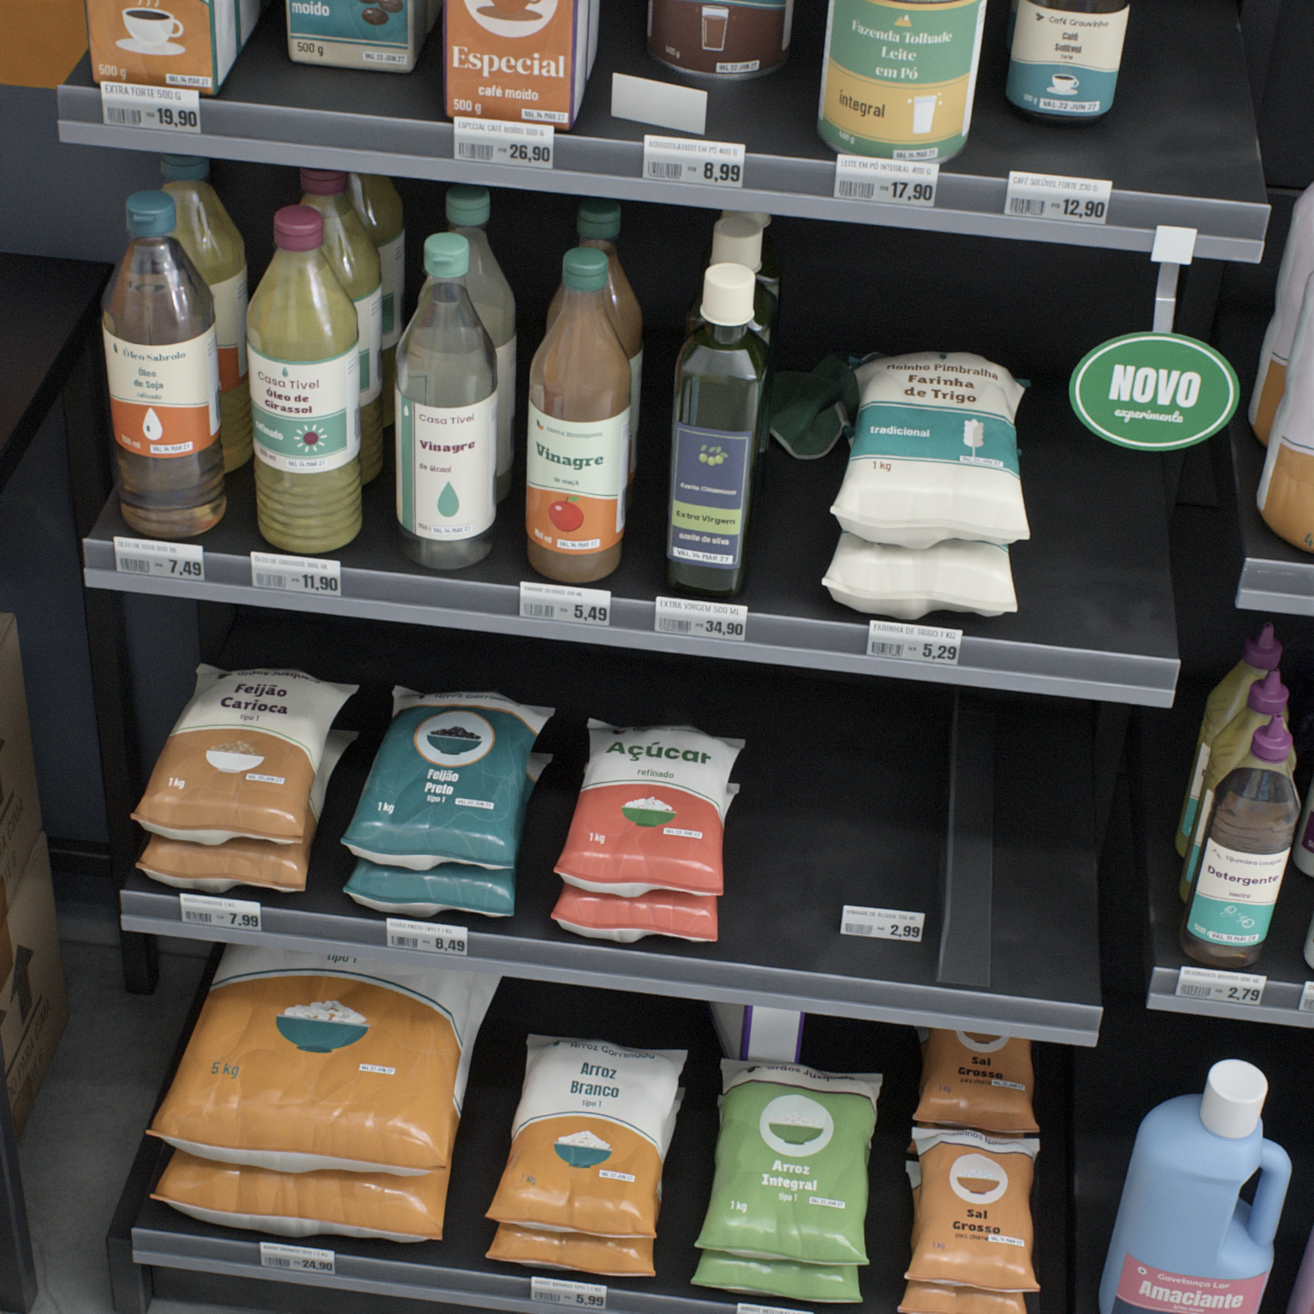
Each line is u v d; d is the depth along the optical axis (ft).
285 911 6.801
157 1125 7.128
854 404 6.767
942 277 6.860
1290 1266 7.492
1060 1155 7.926
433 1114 7.124
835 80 5.426
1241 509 6.027
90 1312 7.745
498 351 6.032
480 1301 7.357
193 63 5.510
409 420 5.860
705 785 6.811
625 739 6.963
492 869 6.744
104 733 8.089
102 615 7.799
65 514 7.850
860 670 6.066
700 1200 7.577
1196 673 7.552
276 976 7.446
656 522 6.323
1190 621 7.442
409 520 6.033
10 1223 7.463
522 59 5.411
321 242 5.716
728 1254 7.235
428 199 6.900
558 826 7.137
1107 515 6.448
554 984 8.256
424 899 6.748
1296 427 5.751
